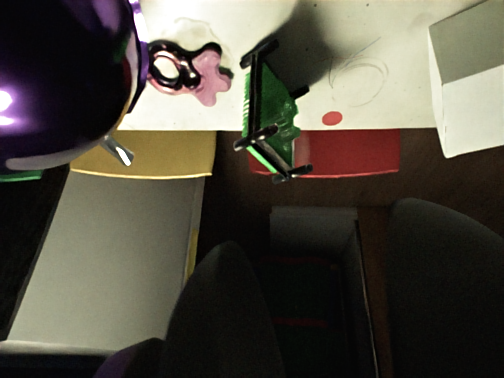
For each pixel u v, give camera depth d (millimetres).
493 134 422
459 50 370
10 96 244
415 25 400
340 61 440
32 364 1031
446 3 381
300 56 435
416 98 488
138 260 913
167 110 529
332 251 2499
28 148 294
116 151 456
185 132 723
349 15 390
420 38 413
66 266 759
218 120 541
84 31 243
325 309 2194
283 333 2139
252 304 67
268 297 2244
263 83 413
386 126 537
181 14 398
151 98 510
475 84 362
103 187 872
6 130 267
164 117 543
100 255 827
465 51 367
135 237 920
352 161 670
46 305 715
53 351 805
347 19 394
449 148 445
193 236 1130
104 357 929
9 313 691
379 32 407
